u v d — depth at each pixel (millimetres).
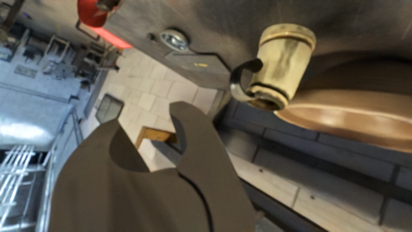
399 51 222
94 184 60
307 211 533
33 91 6182
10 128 5998
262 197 453
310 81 284
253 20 264
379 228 423
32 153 5902
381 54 238
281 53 237
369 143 352
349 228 459
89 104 4052
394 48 220
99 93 3618
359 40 228
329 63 303
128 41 608
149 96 1701
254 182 680
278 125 688
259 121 753
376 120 340
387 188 420
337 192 499
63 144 4906
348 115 379
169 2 296
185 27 362
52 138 6939
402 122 302
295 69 232
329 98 220
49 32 5056
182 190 54
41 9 3082
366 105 190
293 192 576
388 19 185
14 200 4852
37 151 6721
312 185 546
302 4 205
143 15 376
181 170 60
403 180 422
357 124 370
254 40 317
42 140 6724
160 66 1758
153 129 608
